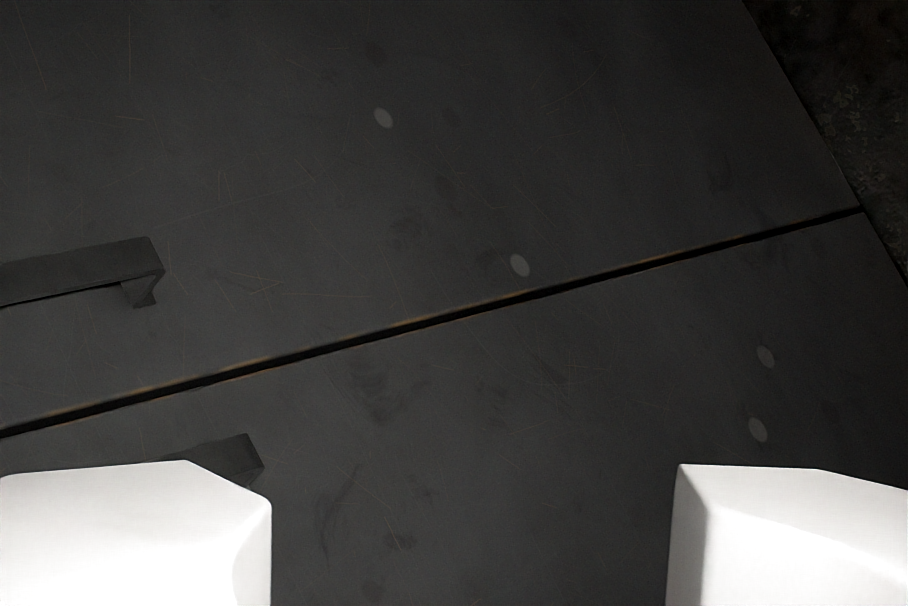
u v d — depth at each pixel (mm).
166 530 136
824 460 1116
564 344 1023
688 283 1113
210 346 874
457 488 928
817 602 137
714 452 1058
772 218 1197
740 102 1235
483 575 912
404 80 1042
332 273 943
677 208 1140
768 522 142
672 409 1052
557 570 943
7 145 855
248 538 136
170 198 901
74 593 120
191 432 845
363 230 969
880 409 1175
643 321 1072
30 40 892
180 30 955
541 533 948
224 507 144
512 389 982
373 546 879
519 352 998
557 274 1045
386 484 901
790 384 1129
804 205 1226
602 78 1154
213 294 890
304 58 1001
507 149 1068
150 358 850
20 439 789
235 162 937
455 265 999
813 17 1372
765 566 143
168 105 927
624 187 1118
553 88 1120
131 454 820
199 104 940
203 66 954
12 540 134
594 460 995
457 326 979
